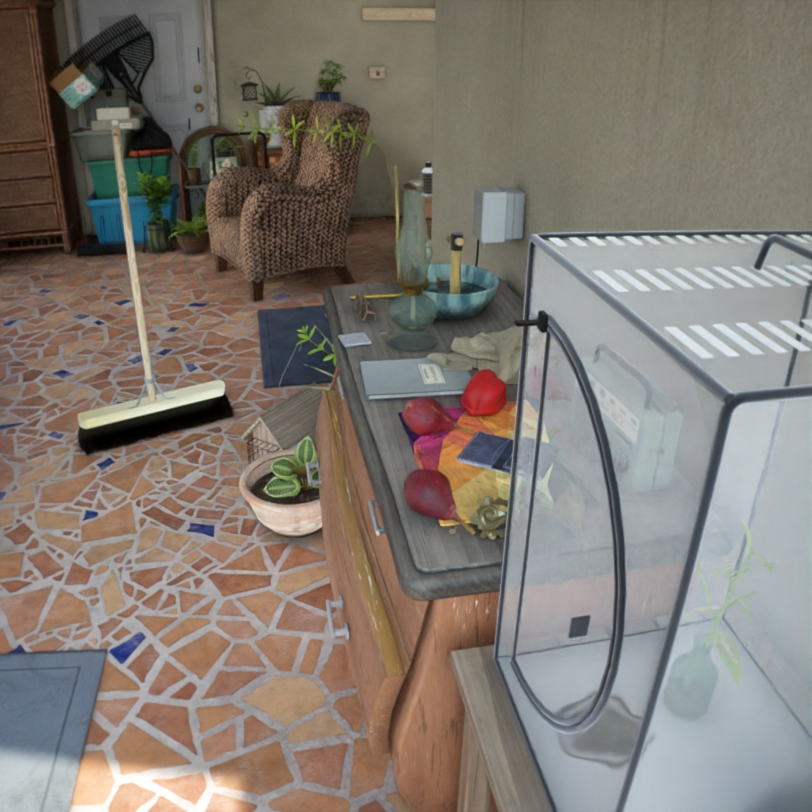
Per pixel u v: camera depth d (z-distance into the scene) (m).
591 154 1.477
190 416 3.004
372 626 1.282
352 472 1.644
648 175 1.261
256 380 3.420
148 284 4.632
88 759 1.629
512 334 1.687
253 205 4.065
